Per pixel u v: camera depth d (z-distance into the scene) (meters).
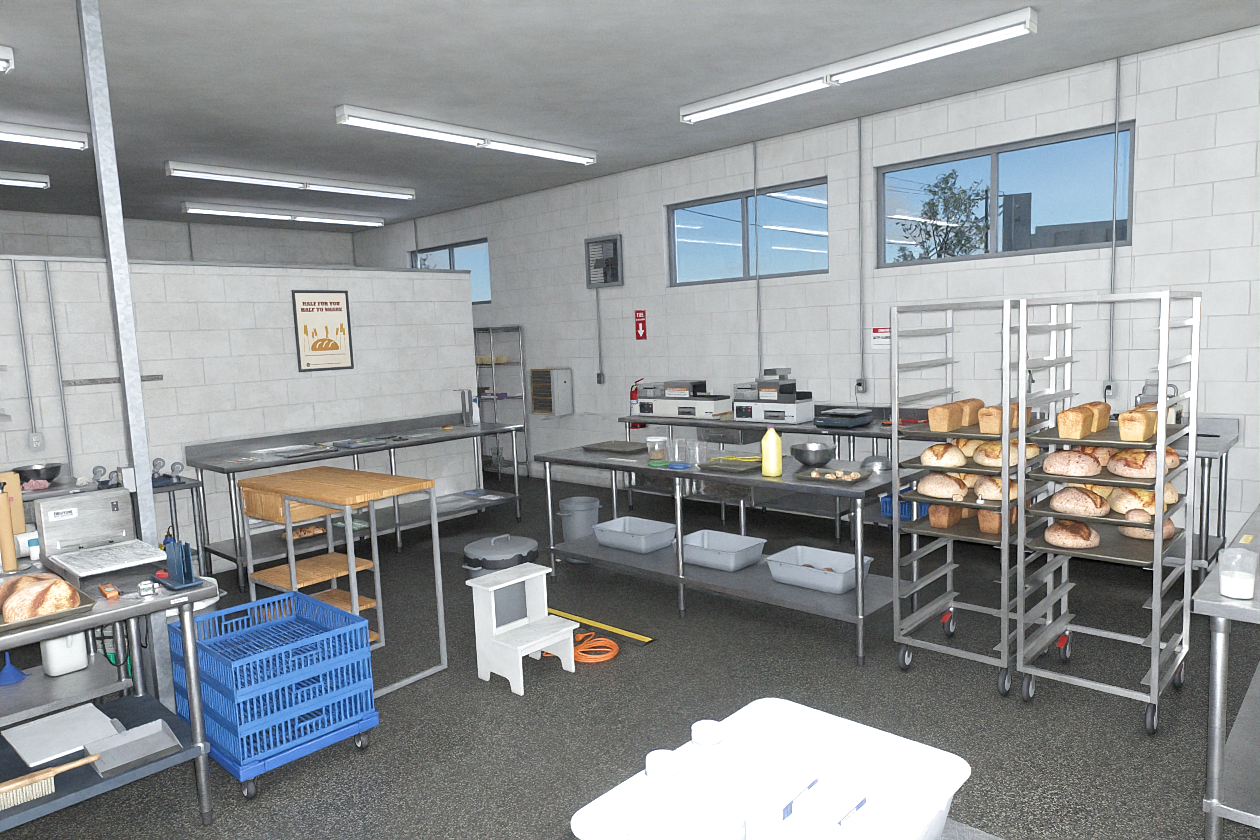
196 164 7.185
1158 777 2.986
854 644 4.317
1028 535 5.371
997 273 5.952
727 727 1.380
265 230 11.144
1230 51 4.922
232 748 3.063
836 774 1.338
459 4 3.997
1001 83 5.765
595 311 8.798
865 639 4.378
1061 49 5.086
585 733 3.480
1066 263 5.639
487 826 2.852
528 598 4.286
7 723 3.218
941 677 3.879
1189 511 3.614
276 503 4.156
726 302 7.614
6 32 4.137
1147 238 5.305
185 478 5.721
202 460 5.939
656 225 8.088
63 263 5.429
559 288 9.145
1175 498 3.530
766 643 4.379
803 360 7.124
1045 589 5.057
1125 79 5.294
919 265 6.336
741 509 5.217
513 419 9.959
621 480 8.809
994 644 4.243
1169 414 4.952
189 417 6.030
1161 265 5.269
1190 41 5.046
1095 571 5.368
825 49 4.880
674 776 1.082
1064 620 3.930
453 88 5.326
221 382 6.182
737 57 4.953
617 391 8.704
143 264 5.769
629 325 8.481
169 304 5.900
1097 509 3.368
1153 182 5.250
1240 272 5.000
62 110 5.480
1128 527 3.611
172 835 2.887
